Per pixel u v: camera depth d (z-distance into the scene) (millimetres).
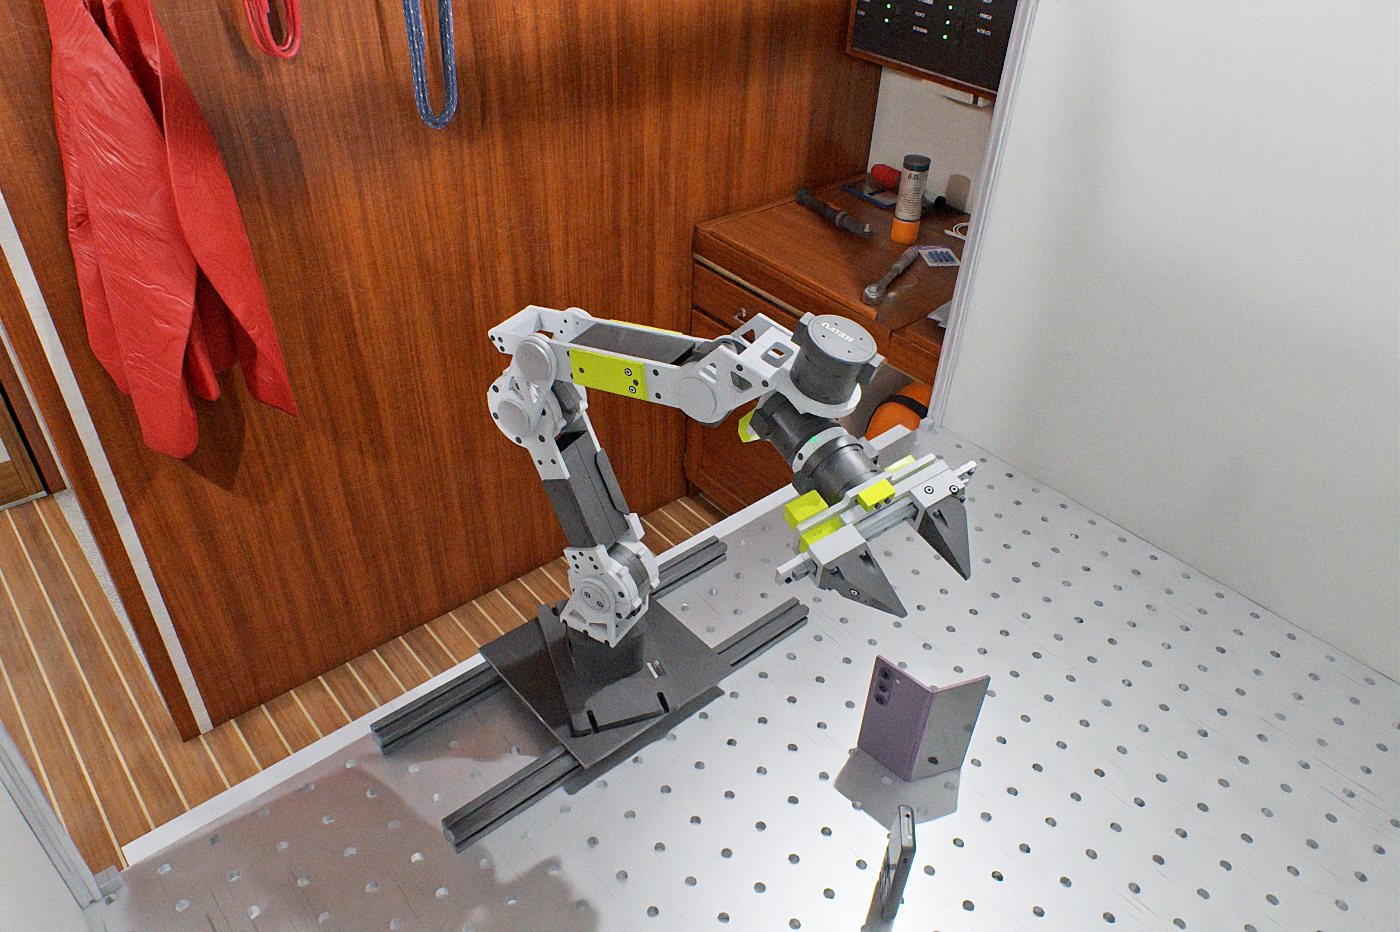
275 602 2022
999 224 1501
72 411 1579
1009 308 1543
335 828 1075
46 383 1533
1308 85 1127
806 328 815
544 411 1008
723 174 2255
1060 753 1194
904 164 2137
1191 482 1421
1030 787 1153
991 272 1544
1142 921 1029
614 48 1905
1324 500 1288
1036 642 1338
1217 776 1177
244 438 1797
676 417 2568
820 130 2394
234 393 1743
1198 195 1264
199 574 1874
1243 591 1424
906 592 1404
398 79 1660
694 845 1077
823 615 1361
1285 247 1210
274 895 1012
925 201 2437
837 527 815
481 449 2184
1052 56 1340
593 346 943
